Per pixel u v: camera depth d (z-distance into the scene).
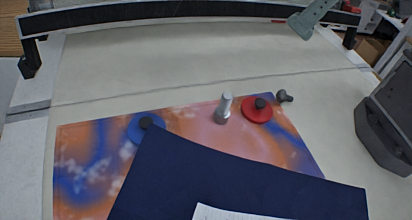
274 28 0.716
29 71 0.388
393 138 0.396
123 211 0.280
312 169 0.376
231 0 0.467
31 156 0.300
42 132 0.332
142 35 0.561
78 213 0.263
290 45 0.658
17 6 0.855
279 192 0.337
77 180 0.292
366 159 0.412
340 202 0.338
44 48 0.474
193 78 0.480
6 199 0.245
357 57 0.721
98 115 0.377
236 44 0.601
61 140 0.329
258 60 0.568
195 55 0.536
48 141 0.323
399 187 0.375
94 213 0.269
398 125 0.380
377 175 0.388
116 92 0.419
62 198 0.270
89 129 0.354
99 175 0.305
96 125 0.362
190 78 0.479
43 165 0.295
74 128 0.349
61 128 0.343
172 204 0.300
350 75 0.619
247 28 0.678
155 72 0.474
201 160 0.353
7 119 0.330
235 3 0.472
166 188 0.314
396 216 0.329
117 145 0.345
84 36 0.525
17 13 0.810
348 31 0.698
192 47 0.557
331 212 0.324
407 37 1.264
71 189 0.282
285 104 0.476
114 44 0.519
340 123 0.469
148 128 0.343
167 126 0.387
